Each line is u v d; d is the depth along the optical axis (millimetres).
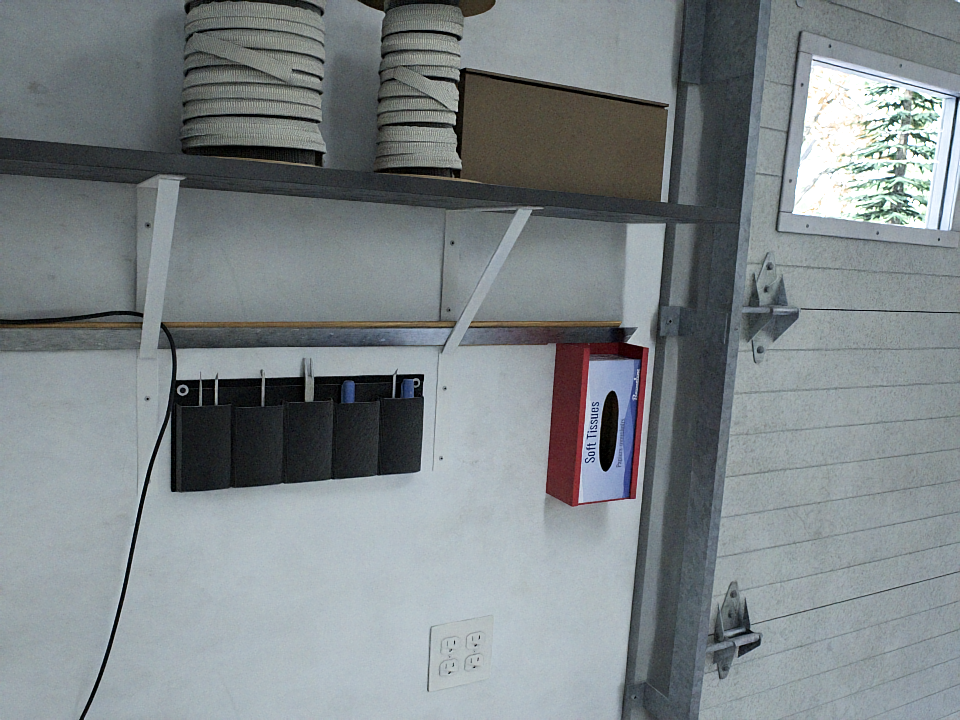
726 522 1452
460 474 1262
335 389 1140
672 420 1419
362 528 1196
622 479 1325
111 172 802
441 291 1198
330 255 1111
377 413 1148
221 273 1046
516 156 1121
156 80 974
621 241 1343
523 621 1365
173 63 980
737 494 1455
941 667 1882
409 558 1241
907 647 1799
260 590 1135
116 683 1058
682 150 1341
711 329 1320
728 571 1475
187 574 1082
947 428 1743
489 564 1314
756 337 1415
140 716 1080
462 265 1210
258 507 1116
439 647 1285
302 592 1166
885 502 1674
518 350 1279
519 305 1267
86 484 1005
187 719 1112
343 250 1119
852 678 1714
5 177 914
